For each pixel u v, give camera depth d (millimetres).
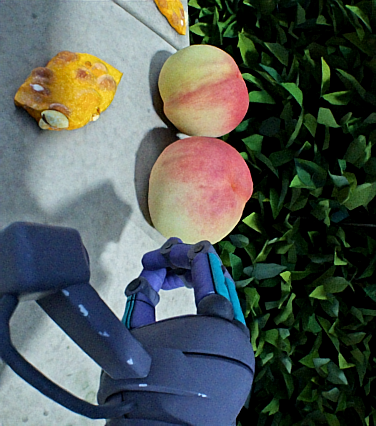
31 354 124
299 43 481
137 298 120
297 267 545
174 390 60
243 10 510
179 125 224
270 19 472
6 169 123
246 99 212
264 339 409
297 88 399
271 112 505
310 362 409
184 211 175
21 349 120
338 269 451
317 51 437
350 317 450
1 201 121
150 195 196
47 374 130
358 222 440
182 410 59
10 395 109
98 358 60
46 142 144
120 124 197
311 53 446
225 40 645
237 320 96
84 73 155
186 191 171
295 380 480
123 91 200
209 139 189
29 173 135
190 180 171
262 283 470
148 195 202
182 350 70
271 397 485
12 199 126
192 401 60
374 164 376
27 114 134
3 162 122
